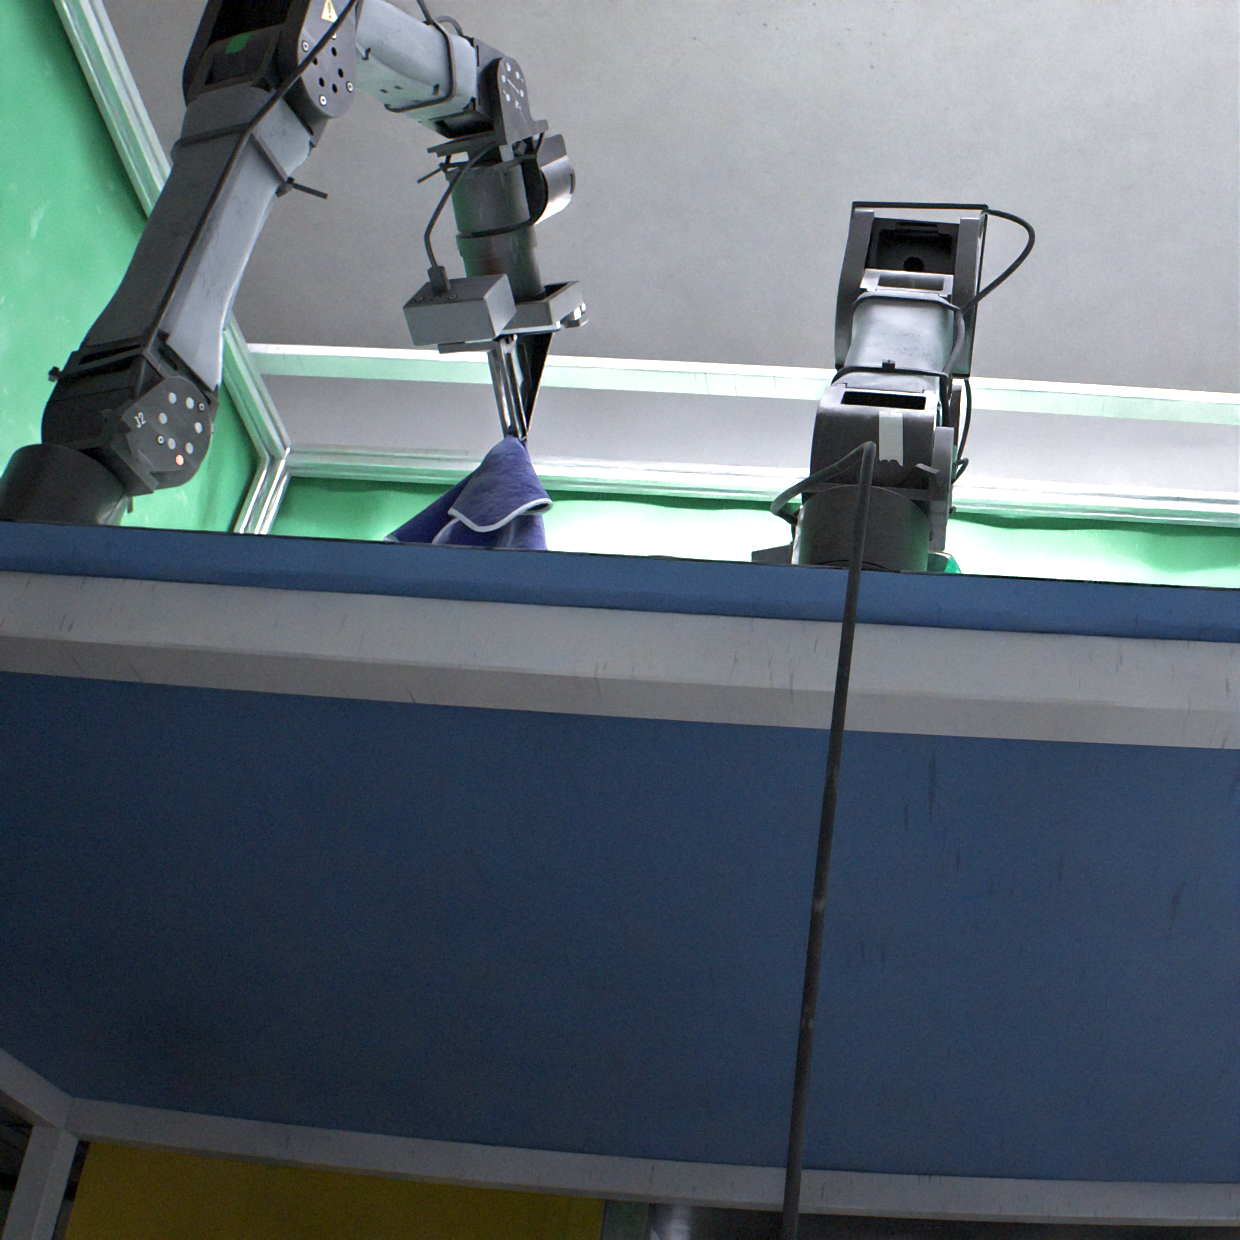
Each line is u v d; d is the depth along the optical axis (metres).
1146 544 1.836
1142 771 0.731
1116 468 2.885
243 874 0.849
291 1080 1.181
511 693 0.616
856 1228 1.693
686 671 0.609
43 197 1.256
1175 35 2.346
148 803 0.779
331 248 2.671
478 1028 1.049
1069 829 0.780
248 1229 1.545
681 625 0.621
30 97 1.223
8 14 1.174
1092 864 0.813
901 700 0.617
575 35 2.327
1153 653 0.635
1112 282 2.769
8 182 1.202
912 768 0.730
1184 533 1.854
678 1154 1.304
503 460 1.128
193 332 0.753
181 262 0.737
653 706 0.623
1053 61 2.385
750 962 0.931
